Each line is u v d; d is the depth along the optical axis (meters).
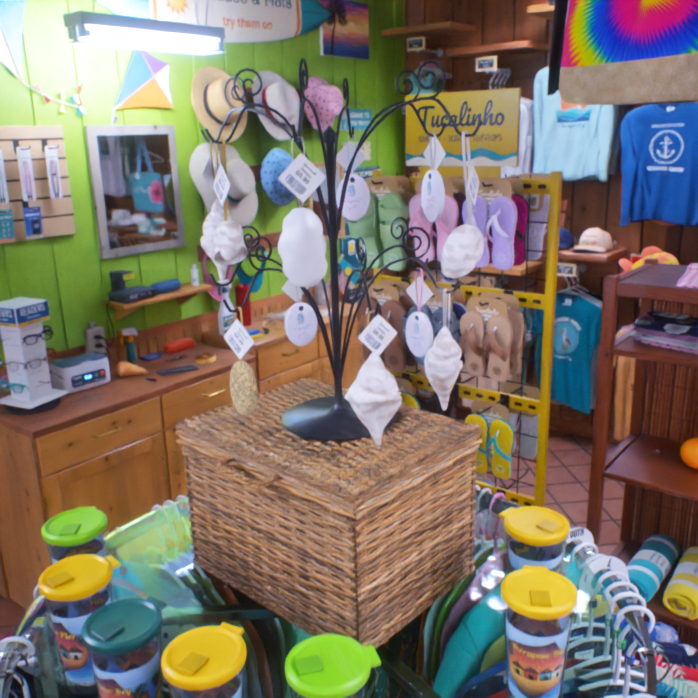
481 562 1.492
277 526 0.993
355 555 0.896
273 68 3.769
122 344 3.248
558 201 1.897
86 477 2.771
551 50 2.777
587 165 3.885
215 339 3.596
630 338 1.916
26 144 2.808
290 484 0.944
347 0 4.096
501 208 1.853
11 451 2.709
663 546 2.107
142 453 2.954
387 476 0.914
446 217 1.964
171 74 3.291
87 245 3.097
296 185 0.805
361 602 0.923
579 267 4.183
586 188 4.132
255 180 3.765
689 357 1.746
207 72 3.410
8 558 2.974
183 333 3.577
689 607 1.892
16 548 2.897
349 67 4.231
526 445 2.235
